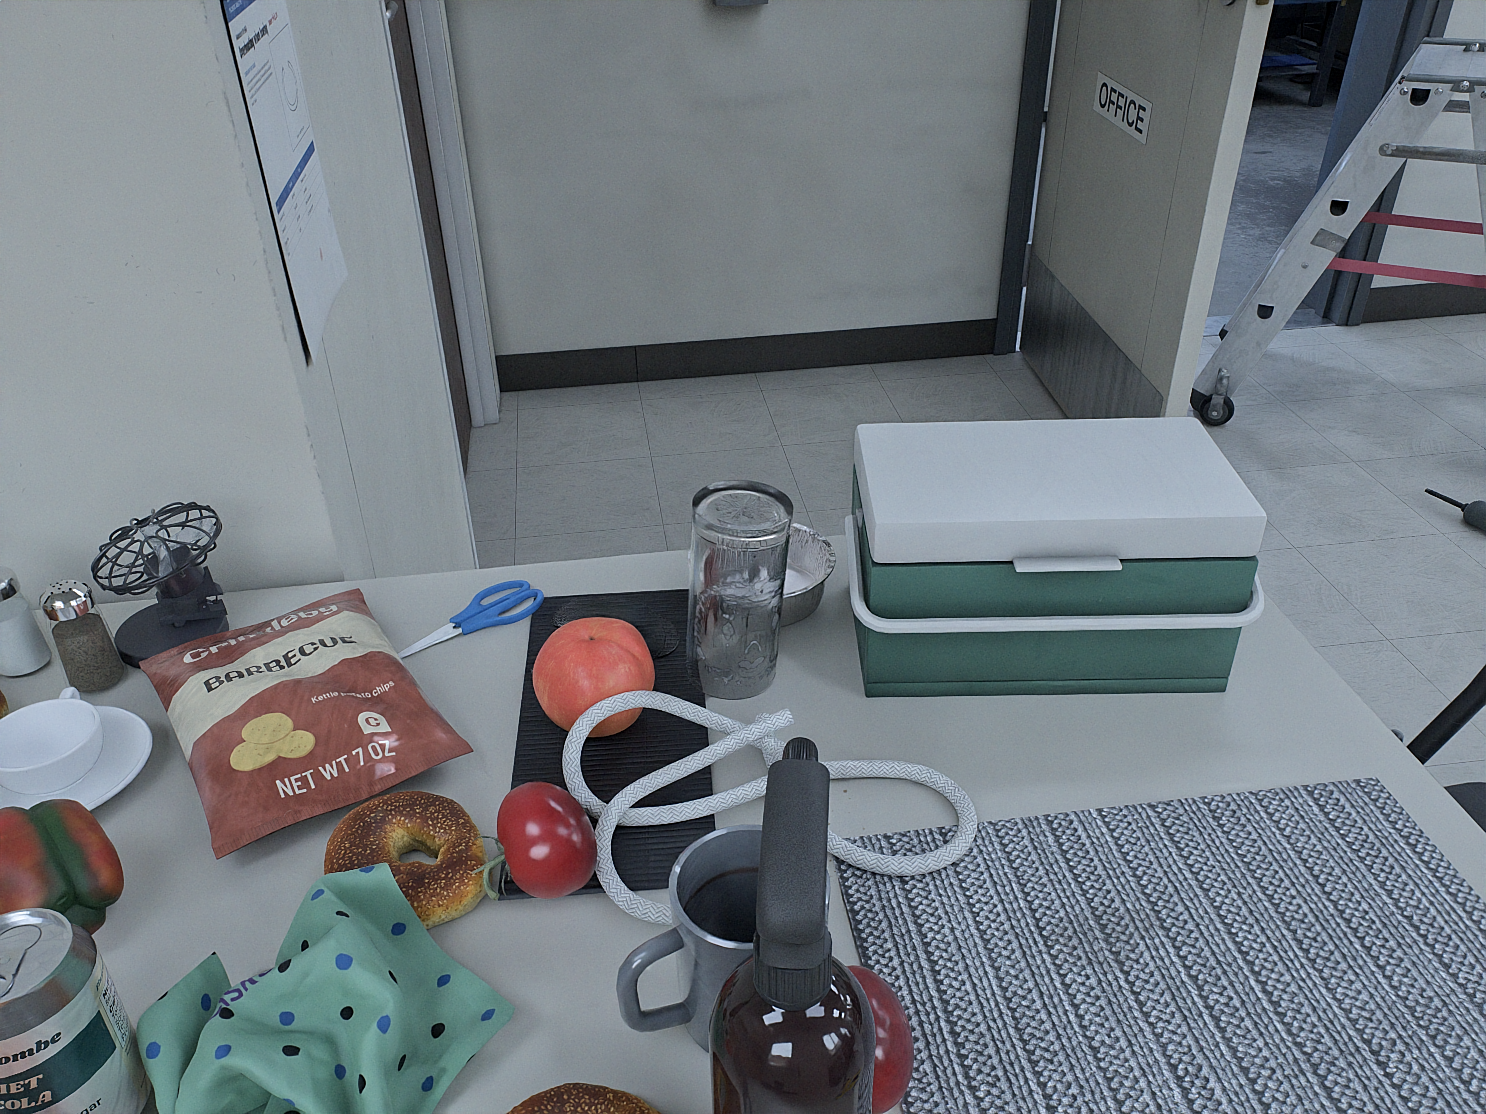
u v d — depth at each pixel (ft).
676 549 7.997
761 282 9.914
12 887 2.192
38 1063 1.802
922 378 10.171
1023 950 2.260
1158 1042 2.096
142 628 3.121
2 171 2.740
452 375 8.569
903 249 9.937
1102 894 2.368
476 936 2.321
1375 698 6.596
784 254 9.815
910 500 2.698
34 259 2.849
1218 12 6.690
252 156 2.884
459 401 8.863
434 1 7.966
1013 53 9.231
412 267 5.470
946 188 9.715
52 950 1.837
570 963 2.263
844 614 3.180
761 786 2.550
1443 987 2.184
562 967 2.256
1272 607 3.170
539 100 8.927
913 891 2.382
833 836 2.457
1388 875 2.400
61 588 2.840
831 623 3.148
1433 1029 2.113
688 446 9.225
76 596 2.842
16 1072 1.795
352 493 3.649
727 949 1.905
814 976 1.539
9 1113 1.840
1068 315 9.263
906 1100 2.012
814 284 9.989
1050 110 9.402
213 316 2.975
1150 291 7.771
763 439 9.297
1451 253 10.684
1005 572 2.693
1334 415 9.427
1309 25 19.234
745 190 9.493
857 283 10.038
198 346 3.010
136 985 2.249
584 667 2.620
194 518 2.999
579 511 8.437
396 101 5.576
